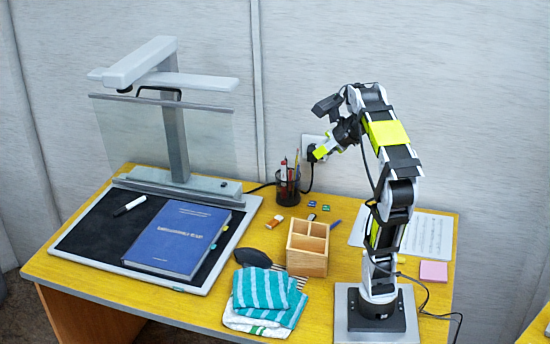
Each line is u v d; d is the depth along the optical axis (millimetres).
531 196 1564
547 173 1508
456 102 1500
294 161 1782
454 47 1422
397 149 1058
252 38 1607
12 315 2282
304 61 1592
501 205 1615
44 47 1879
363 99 1178
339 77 1582
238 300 1286
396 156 1043
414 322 1268
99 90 1896
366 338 1234
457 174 1613
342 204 1730
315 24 1522
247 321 1277
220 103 1760
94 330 1867
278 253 1536
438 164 1618
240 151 1832
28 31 1866
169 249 1490
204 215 1623
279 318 1271
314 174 1783
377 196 1073
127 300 1381
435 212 1673
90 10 1735
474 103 1483
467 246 1732
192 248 1492
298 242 1475
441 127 1555
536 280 1670
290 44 1578
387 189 1040
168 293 1405
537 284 1664
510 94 1432
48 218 2282
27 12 1823
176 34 1681
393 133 1088
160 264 1436
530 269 1678
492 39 1373
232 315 1290
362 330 1247
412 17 1420
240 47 1635
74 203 2258
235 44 1635
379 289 1231
